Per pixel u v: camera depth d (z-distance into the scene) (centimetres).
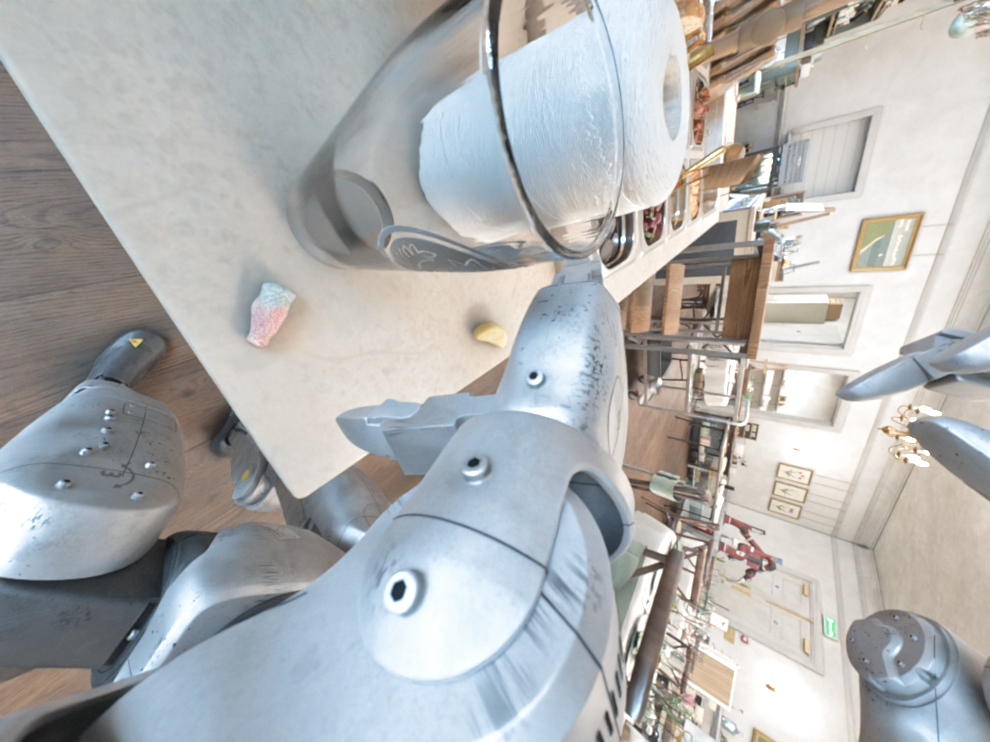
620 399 11.9
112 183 12.5
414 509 6.5
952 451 13.4
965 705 17.4
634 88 13.1
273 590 20.5
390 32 20.1
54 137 11.4
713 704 440.5
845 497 592.5
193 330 14.9
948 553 381.7
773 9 53.6
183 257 14.4
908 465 501.8
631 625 112.2
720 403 345.8
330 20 17.5
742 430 646.6
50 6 10.9
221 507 77.1
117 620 17.9
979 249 377.8
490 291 30.4
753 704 457.5
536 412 9.0
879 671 19.9
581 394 9.2
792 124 428.3
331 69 17.9
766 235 260.8
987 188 356.7
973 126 344.9
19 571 15.9
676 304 223.9
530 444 7.2
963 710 17.4
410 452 12.8
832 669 472.1
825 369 523.7
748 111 448.6
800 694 456.4
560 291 12.8
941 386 16.7
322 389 19.8
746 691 470.8
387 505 40.4
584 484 9.3
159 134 13.3
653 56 13.1
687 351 149.6
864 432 530.6
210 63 14.2
